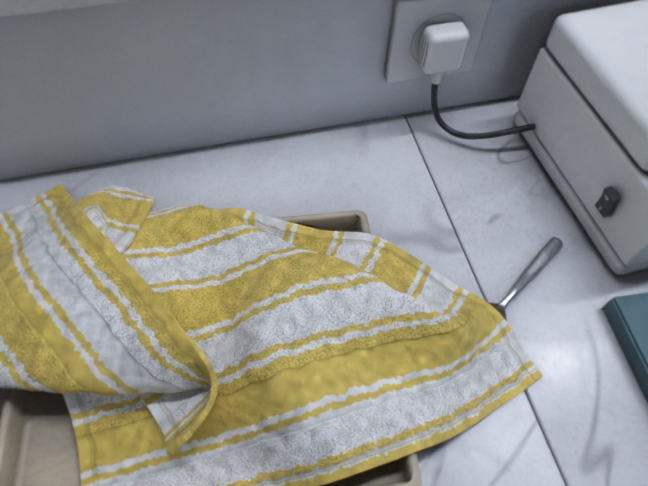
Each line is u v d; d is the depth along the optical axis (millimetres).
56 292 363
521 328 430
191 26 418
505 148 532
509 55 519
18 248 421
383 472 365
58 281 366
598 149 431
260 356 349
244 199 495
